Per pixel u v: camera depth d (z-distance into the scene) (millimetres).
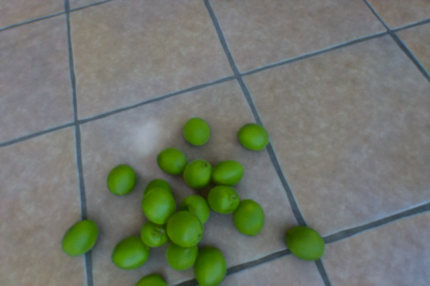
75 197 535
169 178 536
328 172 515
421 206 478
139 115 604
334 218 479
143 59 674
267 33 678
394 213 475
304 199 498
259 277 449
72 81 665
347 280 438
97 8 769
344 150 531
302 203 495
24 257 494
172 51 677
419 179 496
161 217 411
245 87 616
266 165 531
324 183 507
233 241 477
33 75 681
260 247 469
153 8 751
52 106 635
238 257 465
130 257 428
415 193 486
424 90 574
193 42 685
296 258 457
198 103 605
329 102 580
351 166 517
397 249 451
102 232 501
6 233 515
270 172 524
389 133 539
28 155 584
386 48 628
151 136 579
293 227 451
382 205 482
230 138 562
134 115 605
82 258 485
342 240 463
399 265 441
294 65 629
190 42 685
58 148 585
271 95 599
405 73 595
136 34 713
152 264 471
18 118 628
